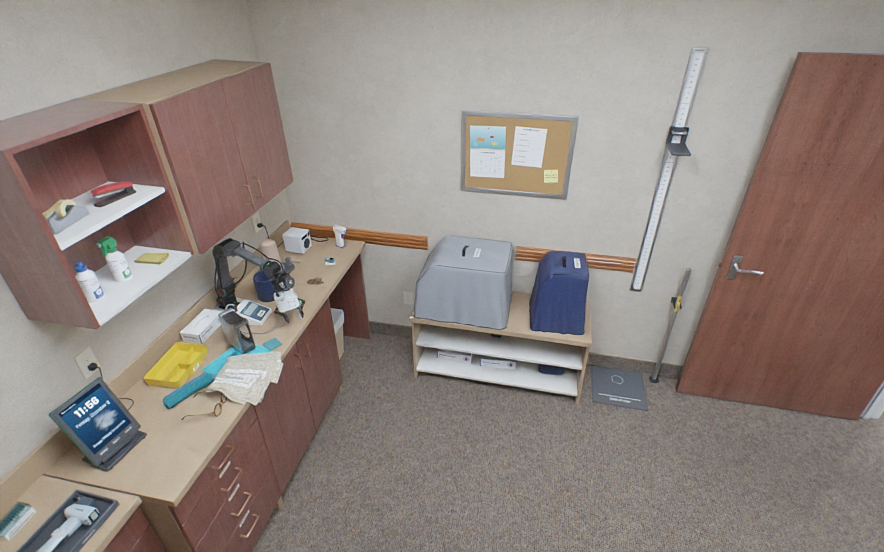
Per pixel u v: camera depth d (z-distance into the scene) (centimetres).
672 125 249.4
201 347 230.7
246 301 254.3
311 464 278.1
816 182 236.7
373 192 308.6
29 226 144.0
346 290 346.0
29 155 162.2
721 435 295.5
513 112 263.6
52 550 152.1
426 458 281.0
